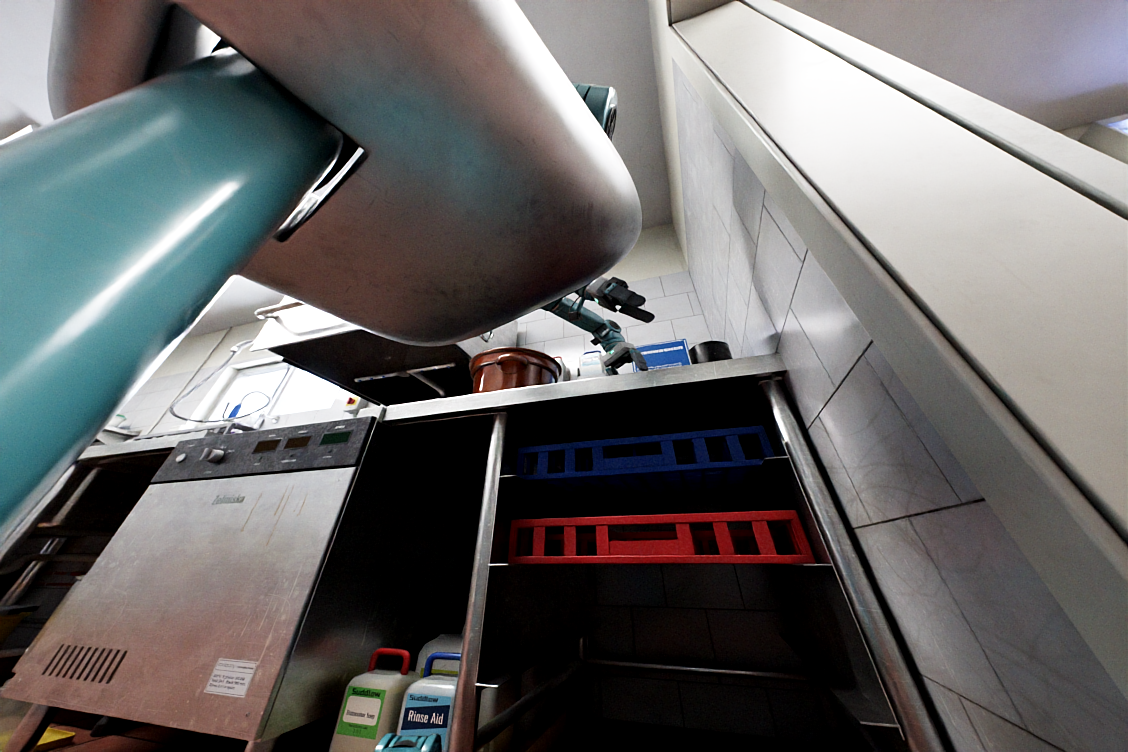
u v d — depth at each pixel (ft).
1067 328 0.826
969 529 0.987
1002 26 4.503
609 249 1.476
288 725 1.936
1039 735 0.906
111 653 2.328
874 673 1.453
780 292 2.025
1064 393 0.755
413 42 0.869
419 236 1.366
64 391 0.506
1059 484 0.684
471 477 4.026
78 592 2.731
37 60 4.798
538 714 2.779
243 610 2.230
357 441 2.786
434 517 3.333
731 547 1.980
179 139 0.728
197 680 2.054
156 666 2.180
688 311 5.638
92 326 0.541
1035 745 0.927
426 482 3.331
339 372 5.332
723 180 2.686
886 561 1.497
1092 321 0.819
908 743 1.332
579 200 1.261
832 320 1.495
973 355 0.852
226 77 0.870
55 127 0.621
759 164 1.785
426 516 3.238
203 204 0.717
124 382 0.592
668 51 3.437
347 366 5.488
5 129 5.563
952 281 0.977
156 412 8.673
